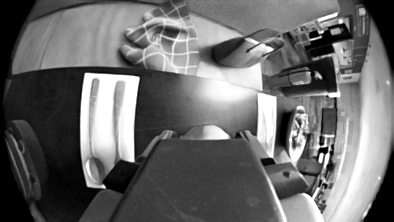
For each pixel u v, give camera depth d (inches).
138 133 7.49
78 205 4.42
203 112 9.61
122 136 6.88
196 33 21.79
